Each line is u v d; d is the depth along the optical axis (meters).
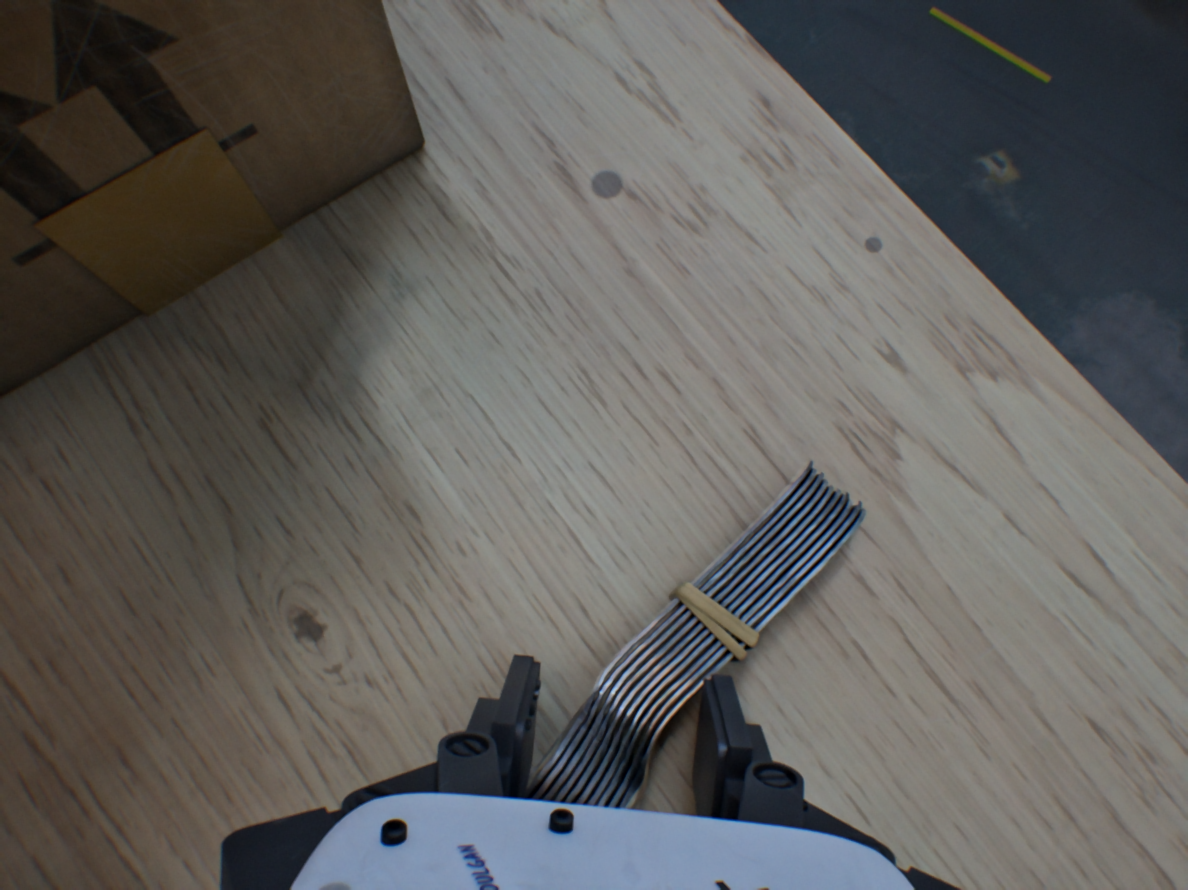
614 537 0.242
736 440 0.250
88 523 0.241
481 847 0.129
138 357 0.254
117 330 0.256
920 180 1.210
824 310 0.262
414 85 0.281
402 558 0.239
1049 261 1.179
